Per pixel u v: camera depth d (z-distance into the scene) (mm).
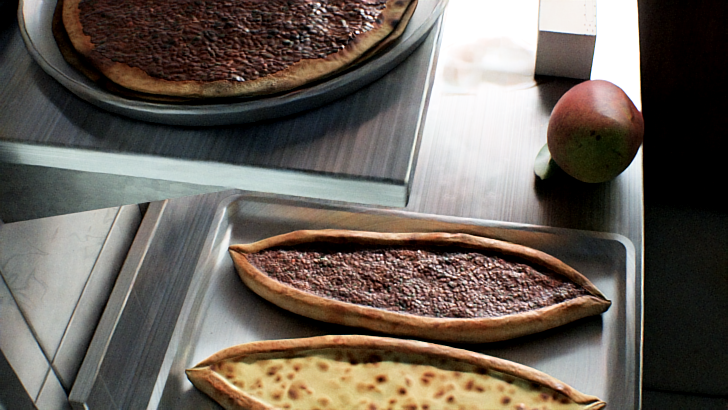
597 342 887
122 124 550
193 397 865
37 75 585
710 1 1664
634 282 908
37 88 576
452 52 1183
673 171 2008
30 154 551
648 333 1921
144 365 894
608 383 856
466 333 876
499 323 877
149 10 604
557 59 1123
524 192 1022
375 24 584
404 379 849
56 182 614
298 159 524
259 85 549
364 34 578
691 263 2036
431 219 973
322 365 861
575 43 1099
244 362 868
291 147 530
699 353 1880
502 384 840
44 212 642
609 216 994
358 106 551
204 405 859
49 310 754
